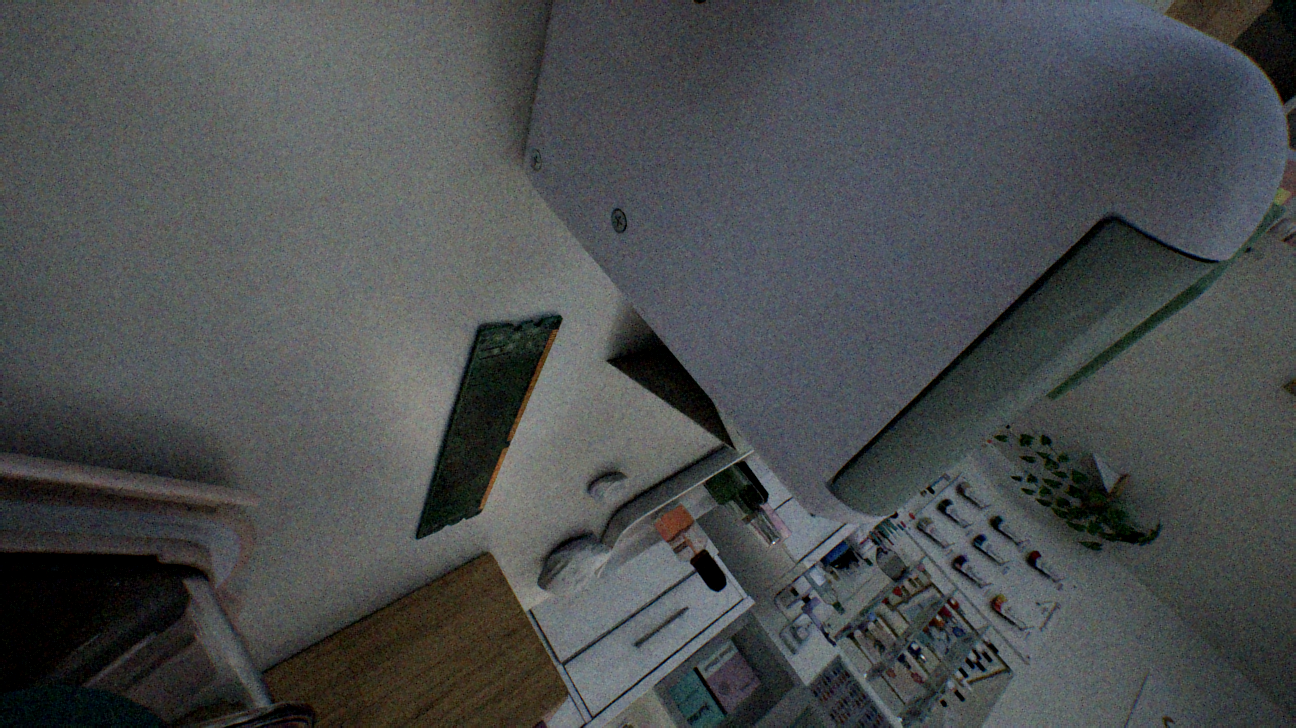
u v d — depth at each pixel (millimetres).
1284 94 1996
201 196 106
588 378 251
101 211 98
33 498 125
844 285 83
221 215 110
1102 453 2743
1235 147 53
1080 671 2359
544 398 240
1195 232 56
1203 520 2532
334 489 198
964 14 64
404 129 119
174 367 127
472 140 131
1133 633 2569
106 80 87
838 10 73
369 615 296
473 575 321
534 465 284
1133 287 60
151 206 102
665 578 1740
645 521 512
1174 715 2350
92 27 82
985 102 64
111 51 85
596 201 121
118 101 89
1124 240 58
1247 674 2590
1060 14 60
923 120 69
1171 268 58
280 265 125
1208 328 2333
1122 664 2444
